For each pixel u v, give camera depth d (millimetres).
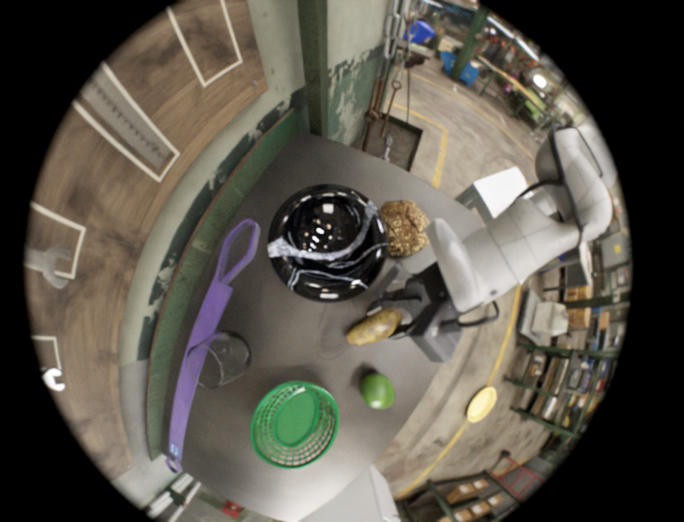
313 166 355
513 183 428
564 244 59
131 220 129
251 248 303
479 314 1125
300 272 251
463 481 644
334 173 352
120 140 66
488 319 93
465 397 1007
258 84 183
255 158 303
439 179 1318
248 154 284
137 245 150
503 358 1047
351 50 313
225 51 92
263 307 308
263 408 252
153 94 66
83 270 71
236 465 238
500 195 414
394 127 861
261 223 334
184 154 160
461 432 934
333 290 246
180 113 116
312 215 295
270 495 216
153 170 130
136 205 128
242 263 303
